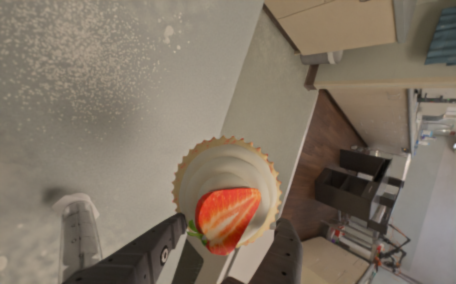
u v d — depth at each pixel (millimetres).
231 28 249
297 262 67
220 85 255
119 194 194
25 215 149
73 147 162
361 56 1761
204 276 981
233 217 83
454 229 3445
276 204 111
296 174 2386
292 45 1787
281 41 1693
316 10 1249
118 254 69
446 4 1418
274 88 1753
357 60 1777
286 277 60
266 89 1679
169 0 191
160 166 219
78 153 165
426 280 3518
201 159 106
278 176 2098
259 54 1538
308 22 1372
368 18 1179
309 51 1701
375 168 3042
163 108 209
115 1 162
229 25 246
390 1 1034
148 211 220
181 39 207
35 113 143
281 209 2293
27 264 155
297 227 2741
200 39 223
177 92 216
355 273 2239
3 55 127
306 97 2184
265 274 60
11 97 133
